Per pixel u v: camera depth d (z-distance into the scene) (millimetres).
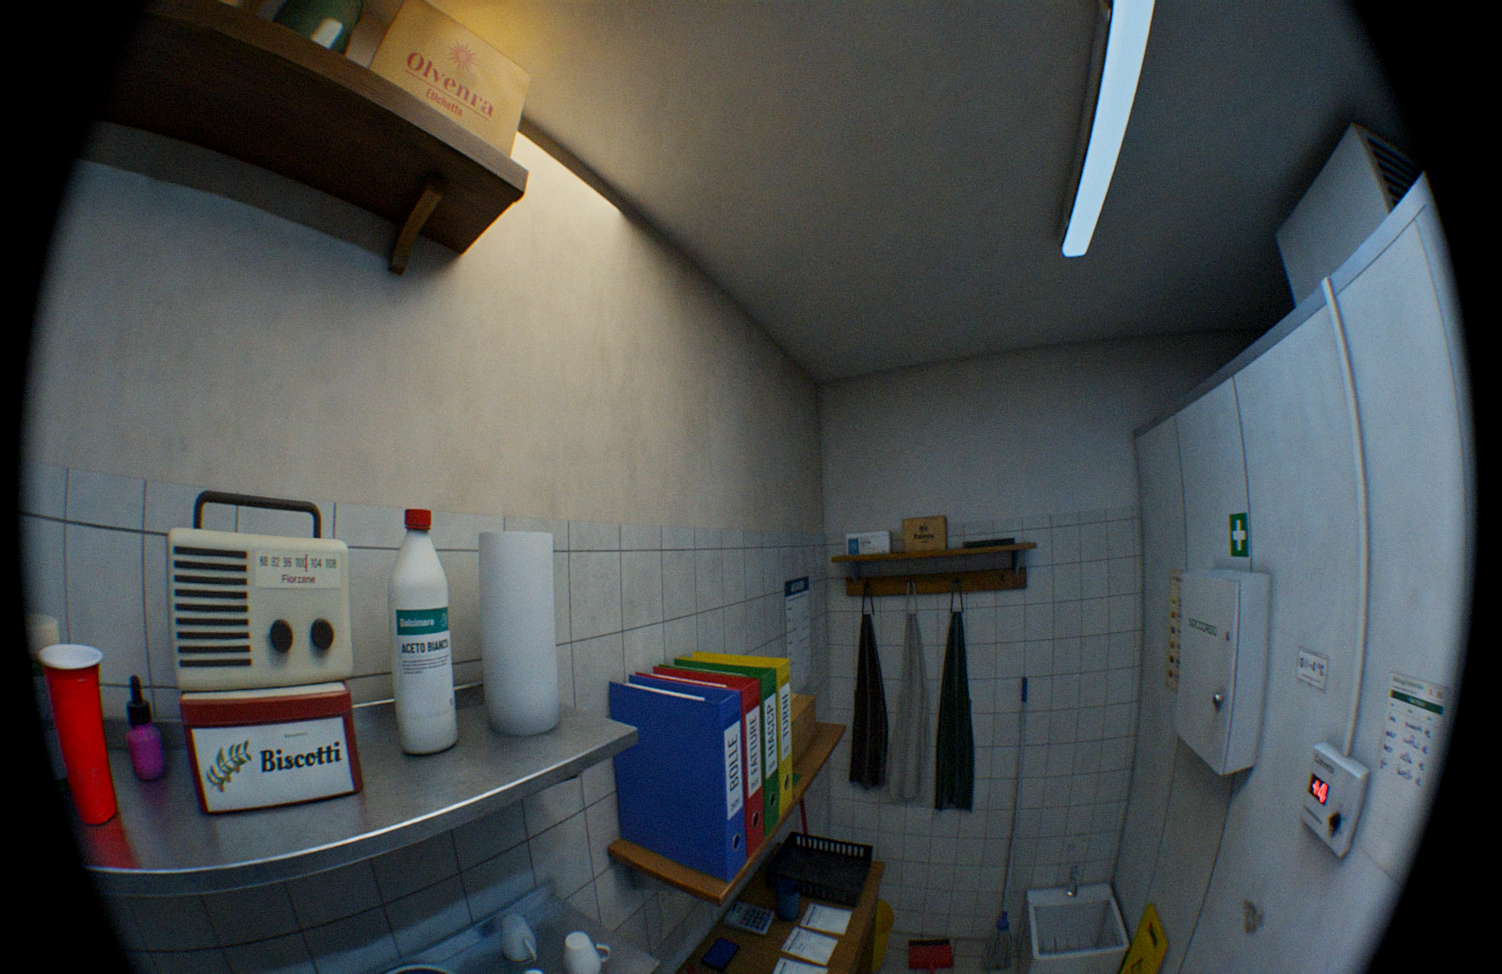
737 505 1452
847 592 2208
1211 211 690
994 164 843
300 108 229
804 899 1211
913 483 2103
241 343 278
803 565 1984
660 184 960
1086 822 1504
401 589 398
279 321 328
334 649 301
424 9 333
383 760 350
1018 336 1735
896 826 1990
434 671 417
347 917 305
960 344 1865
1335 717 245
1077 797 1551
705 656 1125
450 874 480
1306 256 405
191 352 207
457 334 602
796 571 1899
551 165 775
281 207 302
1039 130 708
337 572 314
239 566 211
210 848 96
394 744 394
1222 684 663
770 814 876
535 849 639
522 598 518
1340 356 258
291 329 347
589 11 513
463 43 404
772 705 919
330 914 283
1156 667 1307
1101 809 1474
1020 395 1859
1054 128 688
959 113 724
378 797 282
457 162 418
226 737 161
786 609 1763
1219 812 650
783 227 1149
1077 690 1626
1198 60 342
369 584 454
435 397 568
